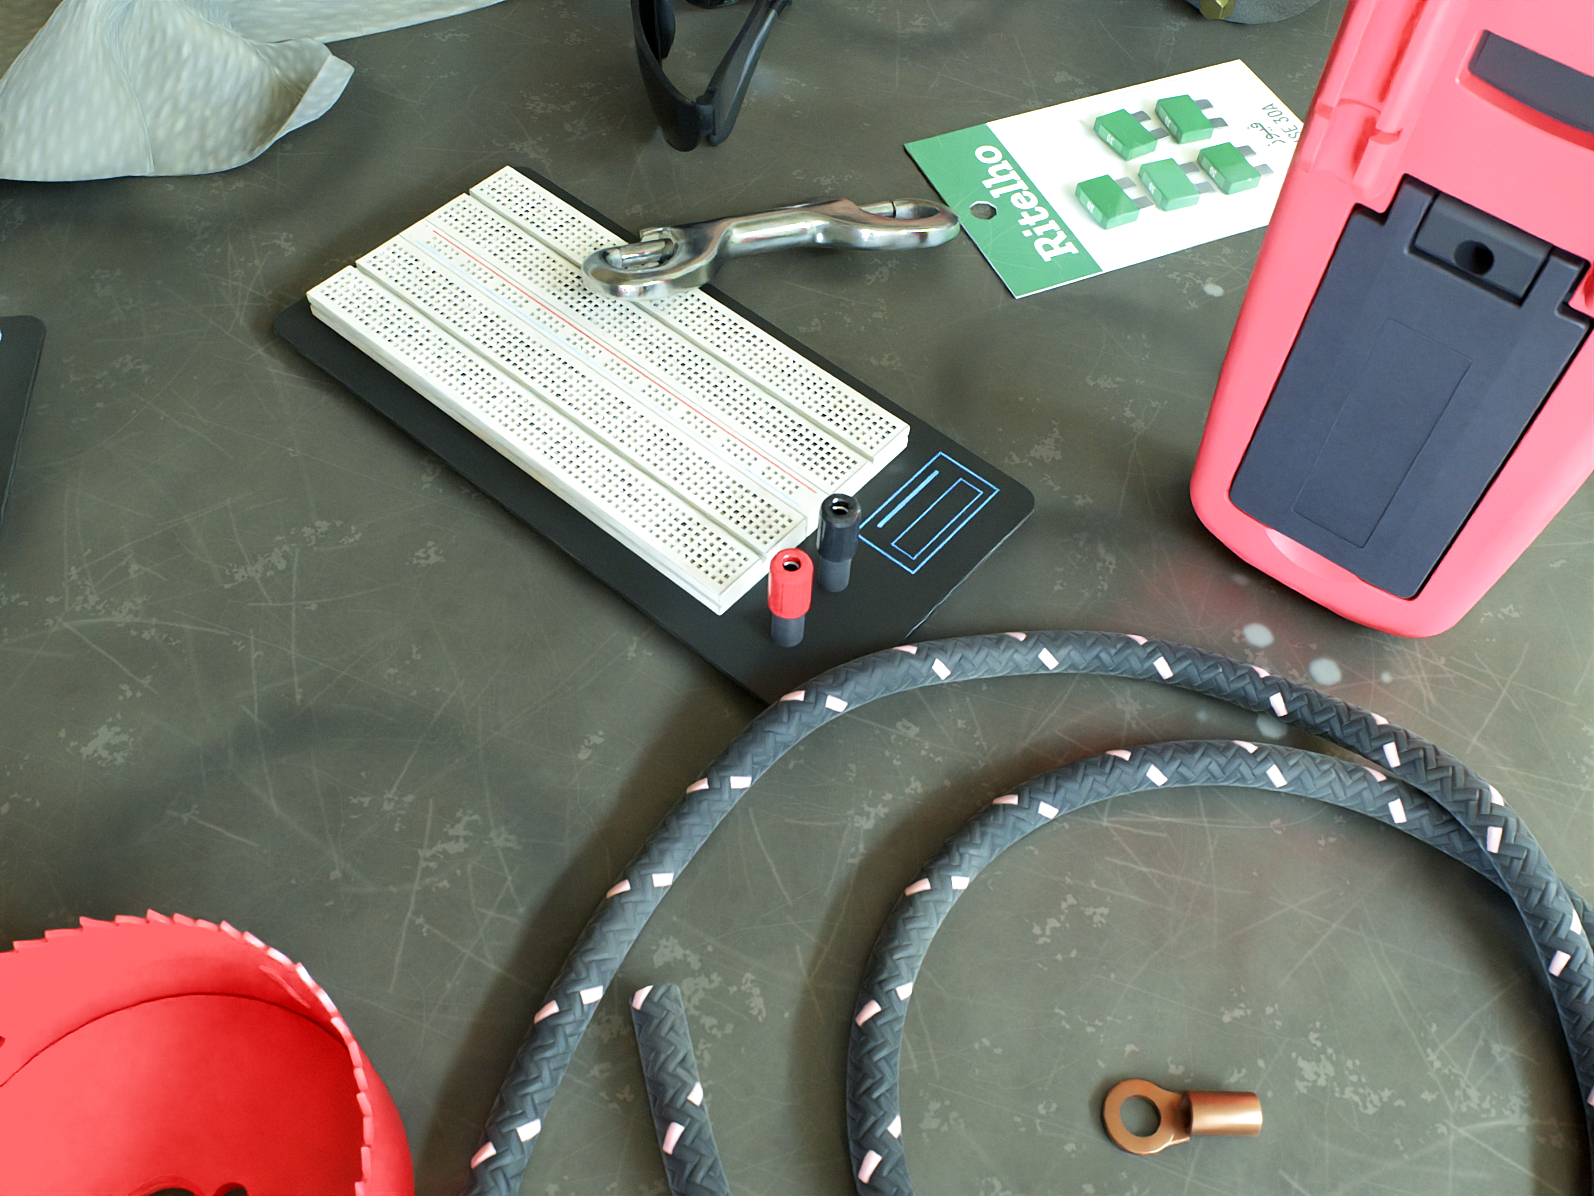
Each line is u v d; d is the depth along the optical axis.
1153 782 0.329
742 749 0.321
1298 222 0.296
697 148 0.460
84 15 0.398
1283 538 0.356
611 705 0.342
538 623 0.355
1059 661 0.346
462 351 0.384
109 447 0.380
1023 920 0.316
